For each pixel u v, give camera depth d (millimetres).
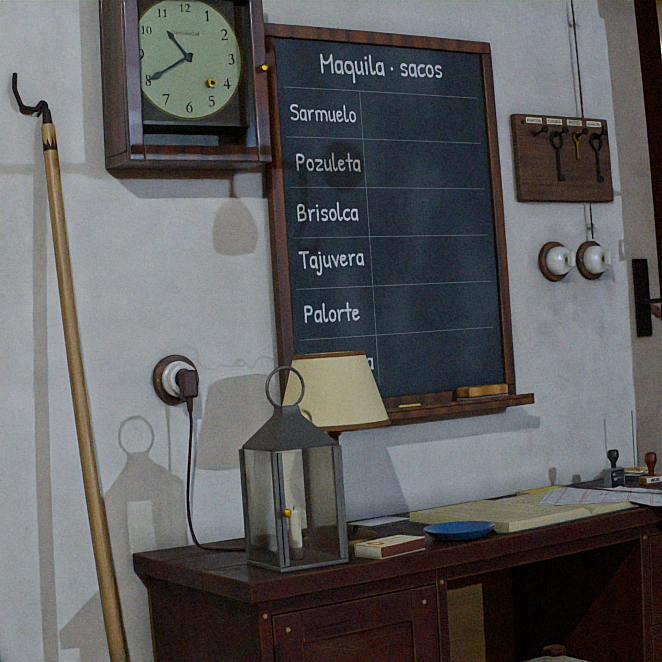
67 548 2427
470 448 2958
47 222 2437
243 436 2646
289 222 2706
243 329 2657
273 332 2694
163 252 2567
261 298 2683
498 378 2989
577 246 3164
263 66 2548
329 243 2757
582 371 3156
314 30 2748
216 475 2608
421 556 2311
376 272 2819
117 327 2507
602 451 3182
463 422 2950
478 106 2994
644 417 3266
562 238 3138
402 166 2868
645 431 3266
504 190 3046
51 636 2398
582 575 2795
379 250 2825
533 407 3067
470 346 2949
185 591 2373
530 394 2946
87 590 2444
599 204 3210
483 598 2944
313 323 2727
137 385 2524
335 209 2769
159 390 2533
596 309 3189
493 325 2988
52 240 2441
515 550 2430
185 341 2585
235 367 2643
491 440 2993
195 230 2608
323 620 2224
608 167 3205
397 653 2314
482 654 2937
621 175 3258
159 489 2538
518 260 3060
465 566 2395
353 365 2441
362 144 2814
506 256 3005
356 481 2787
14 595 2363
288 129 2714
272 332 2693
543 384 3087
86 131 2487
